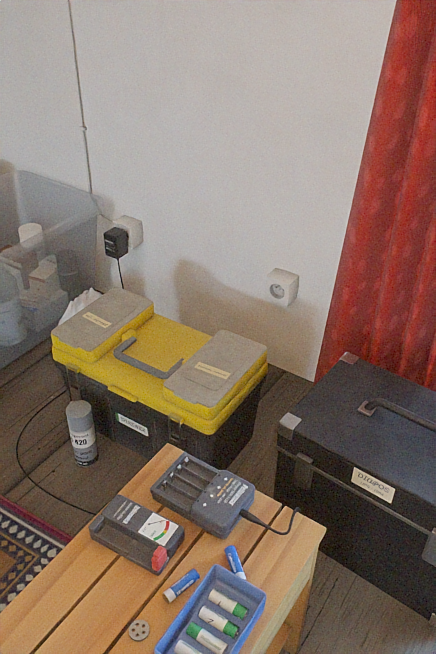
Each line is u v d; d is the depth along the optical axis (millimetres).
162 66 1313
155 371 1202
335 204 1246
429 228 1110
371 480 965
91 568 772
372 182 1045
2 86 1630
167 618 723
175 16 1235
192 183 1430
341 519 1061
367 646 1017
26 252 1696
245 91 1232
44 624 715
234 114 1273
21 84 1585
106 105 1458
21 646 694
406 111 985
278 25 1125
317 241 1316
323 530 821
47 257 1744
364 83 1091
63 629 710
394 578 1048
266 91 1206
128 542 793
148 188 1518
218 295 1570
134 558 775
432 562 953
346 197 1224
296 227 1328
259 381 1246
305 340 1480
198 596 727
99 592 747
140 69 1350
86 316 1305
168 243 1576
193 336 1317
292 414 1053
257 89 1215
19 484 1270
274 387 1518
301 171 1252
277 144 1252
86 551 791
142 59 1333
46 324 1671
